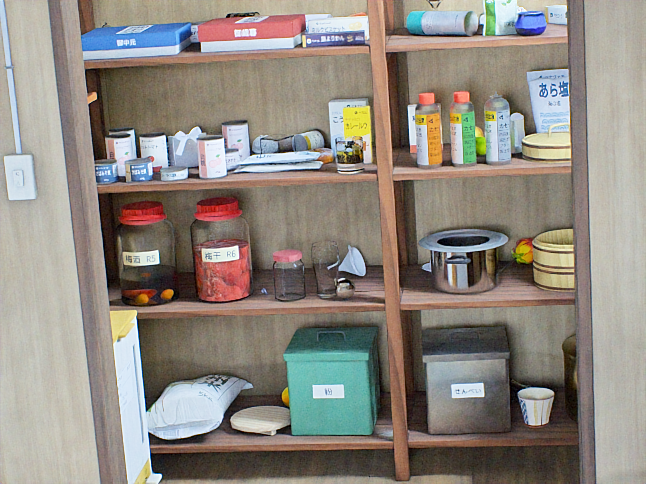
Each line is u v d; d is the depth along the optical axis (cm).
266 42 434.3
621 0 273.1
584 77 276.8
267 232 488.5
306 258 489.2
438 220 481.1
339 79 473.6
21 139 292.3
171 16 474.7
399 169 437.4
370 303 444.0
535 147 433.3
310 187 483.2
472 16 430.8
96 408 303.9
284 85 476.0
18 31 287.1
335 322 493.4
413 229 482.2
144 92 481.7
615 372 290.4
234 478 465.7
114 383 311.8
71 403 304.7
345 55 471.5
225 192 486.8
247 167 447.7
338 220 484.8
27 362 303.6
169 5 473.9
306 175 438.1
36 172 293.6
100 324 303.0
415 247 483.6
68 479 309.0
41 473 309.3
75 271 297.7
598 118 278.8
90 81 478.0
